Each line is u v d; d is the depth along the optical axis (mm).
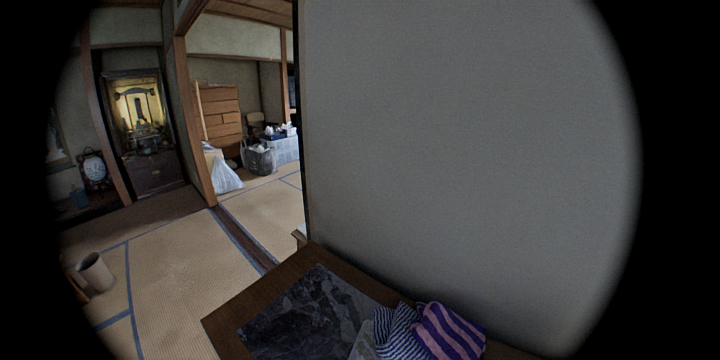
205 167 1906
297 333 350
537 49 186
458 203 322
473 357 257
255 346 314
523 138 231
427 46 277
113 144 1846
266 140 3162
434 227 366
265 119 4304
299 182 2728
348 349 322
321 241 655
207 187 1968
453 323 310
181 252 1371
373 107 375
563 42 161
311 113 492
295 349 318
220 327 339
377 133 387
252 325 356
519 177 247
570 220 207
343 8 343
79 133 1702
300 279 485
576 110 175
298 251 583
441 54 268
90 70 1253
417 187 366
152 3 1523
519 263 272
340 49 379
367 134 404
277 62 3351
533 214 244
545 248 239
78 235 1237
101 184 1970
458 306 376
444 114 295
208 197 1999
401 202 400
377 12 306
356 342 325
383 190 421
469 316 363
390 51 317
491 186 278
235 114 3331
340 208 533
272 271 505
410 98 323
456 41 248
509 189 261
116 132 1699
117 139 1697
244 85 3776
